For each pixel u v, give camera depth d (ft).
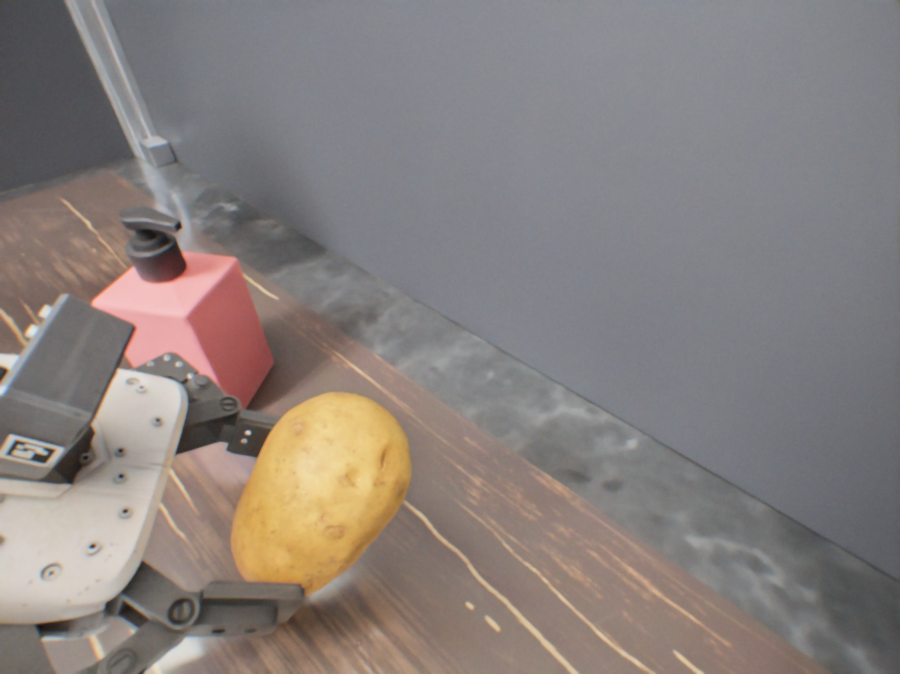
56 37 2.282
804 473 1.088
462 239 1.448
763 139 0.809
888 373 0.868
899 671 0.947
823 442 1.019
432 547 1.115
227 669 0.934
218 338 1.219
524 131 1.110
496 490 1.224
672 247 1.017
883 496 0.993
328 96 1.518
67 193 2.404
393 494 0.687
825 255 0.837
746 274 0.944
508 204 1.256
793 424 1.044
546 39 0.965
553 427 1.375
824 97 0.730
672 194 0.959
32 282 1.853
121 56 2.400
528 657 0.955
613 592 1.047
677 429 1.272
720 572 1.082
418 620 1.002
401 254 1.706
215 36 1.774
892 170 0.722
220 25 1.714
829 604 1.036
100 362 0.476
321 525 0.641
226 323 1.245
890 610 1.028
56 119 2.422
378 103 1.384
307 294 1.820
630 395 1.322
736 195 0.882
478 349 1.609
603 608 1.023
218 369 1.236
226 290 1.226
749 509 1.196
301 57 1.507
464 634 0.984
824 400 0.971
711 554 1.112
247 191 2.296
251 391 1.415
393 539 1.127
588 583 1.060
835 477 1.043
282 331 1.661
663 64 0.850
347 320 1.711
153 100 2.483
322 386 1.477
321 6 1.334
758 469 1.166
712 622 1.005
